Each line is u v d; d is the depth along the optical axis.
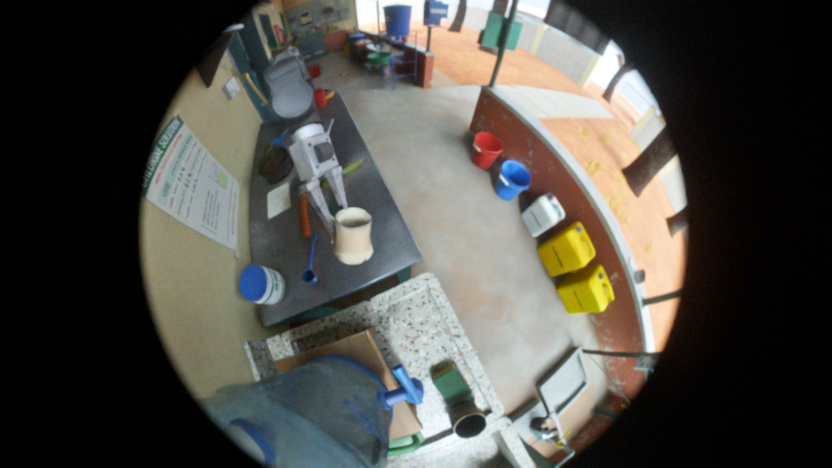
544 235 1.381
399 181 1.532
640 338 0.521
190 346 0.129
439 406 0.343
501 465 0.336
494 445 0.408
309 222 0.525
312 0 1.677
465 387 0.340
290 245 0.495
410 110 1.961
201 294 0.220
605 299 0.785
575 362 0.917
